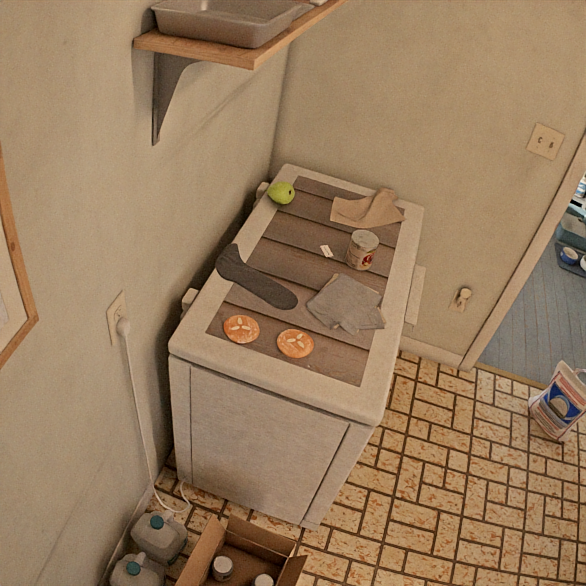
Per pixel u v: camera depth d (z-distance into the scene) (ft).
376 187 6.312
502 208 5.924
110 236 3.020
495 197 5.861
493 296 6.831
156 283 4.048
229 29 2.337
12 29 1.510
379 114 5.651
